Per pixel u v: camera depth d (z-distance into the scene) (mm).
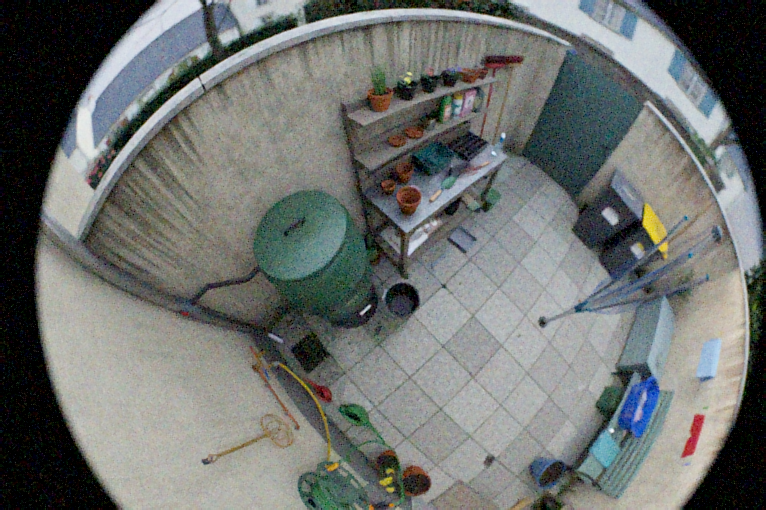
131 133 1789
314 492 682
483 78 1135
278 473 701
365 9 1668
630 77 1181
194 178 630
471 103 1307
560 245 2331
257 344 1602
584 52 1540
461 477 1505
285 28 2927
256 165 846
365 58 751
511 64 1227
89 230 235
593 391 1715
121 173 291
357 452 1549
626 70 1137
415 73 999
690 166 687
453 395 1804
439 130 1293
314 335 1985
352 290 1205
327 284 991
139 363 411
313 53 586
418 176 1533
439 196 1469
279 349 1926
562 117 1877
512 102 1958
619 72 1296
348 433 1675
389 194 1453
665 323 1383
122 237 432
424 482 1356
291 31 466
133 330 457
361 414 1604
